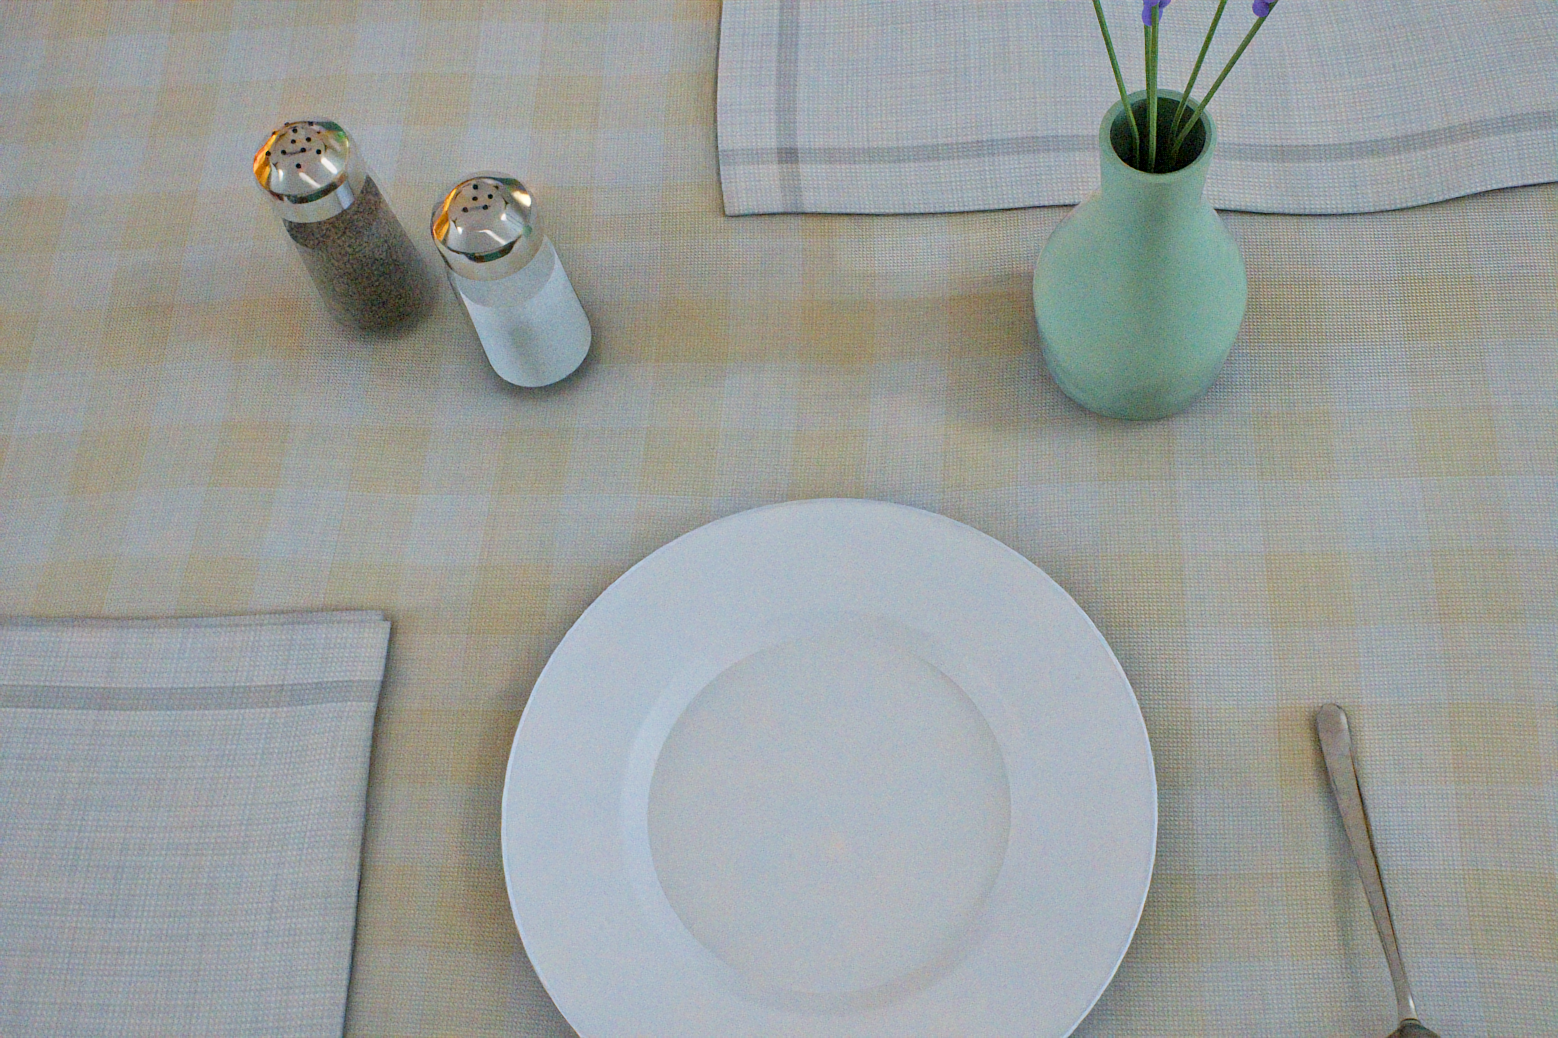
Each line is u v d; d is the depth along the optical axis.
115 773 0.566
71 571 0.604
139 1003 0.533
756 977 0.513
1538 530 0.558
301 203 0.562
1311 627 0.551
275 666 0.577
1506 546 0.556
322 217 0.570
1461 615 0.548
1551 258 0.600
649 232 0.641
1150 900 0.519
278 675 0.575
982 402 0.597
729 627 0.557
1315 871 0.518
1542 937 0.504
